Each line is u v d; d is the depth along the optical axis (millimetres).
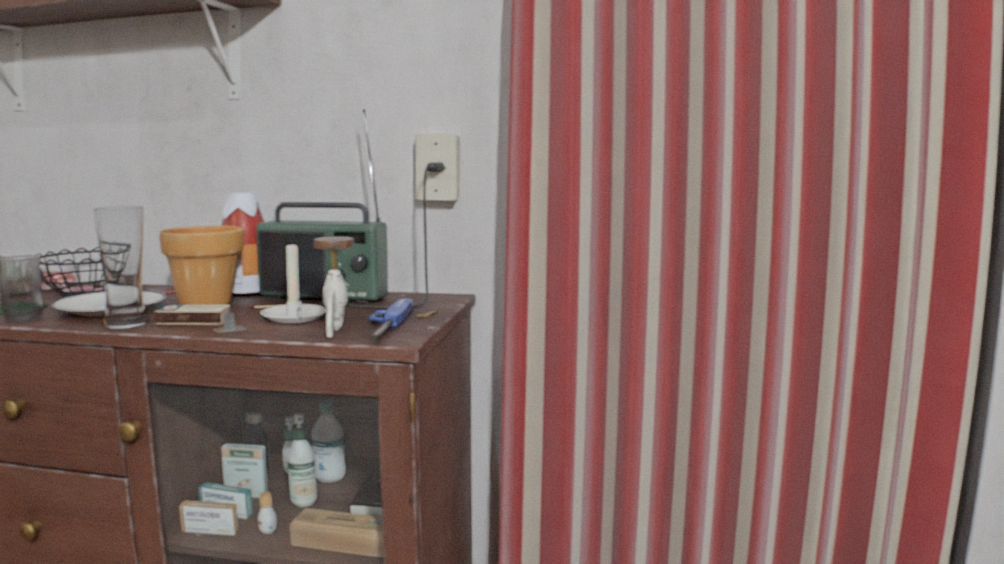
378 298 1383
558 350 1400
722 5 1280
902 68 1271
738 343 1427
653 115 1336
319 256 1379
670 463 1472
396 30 1450
